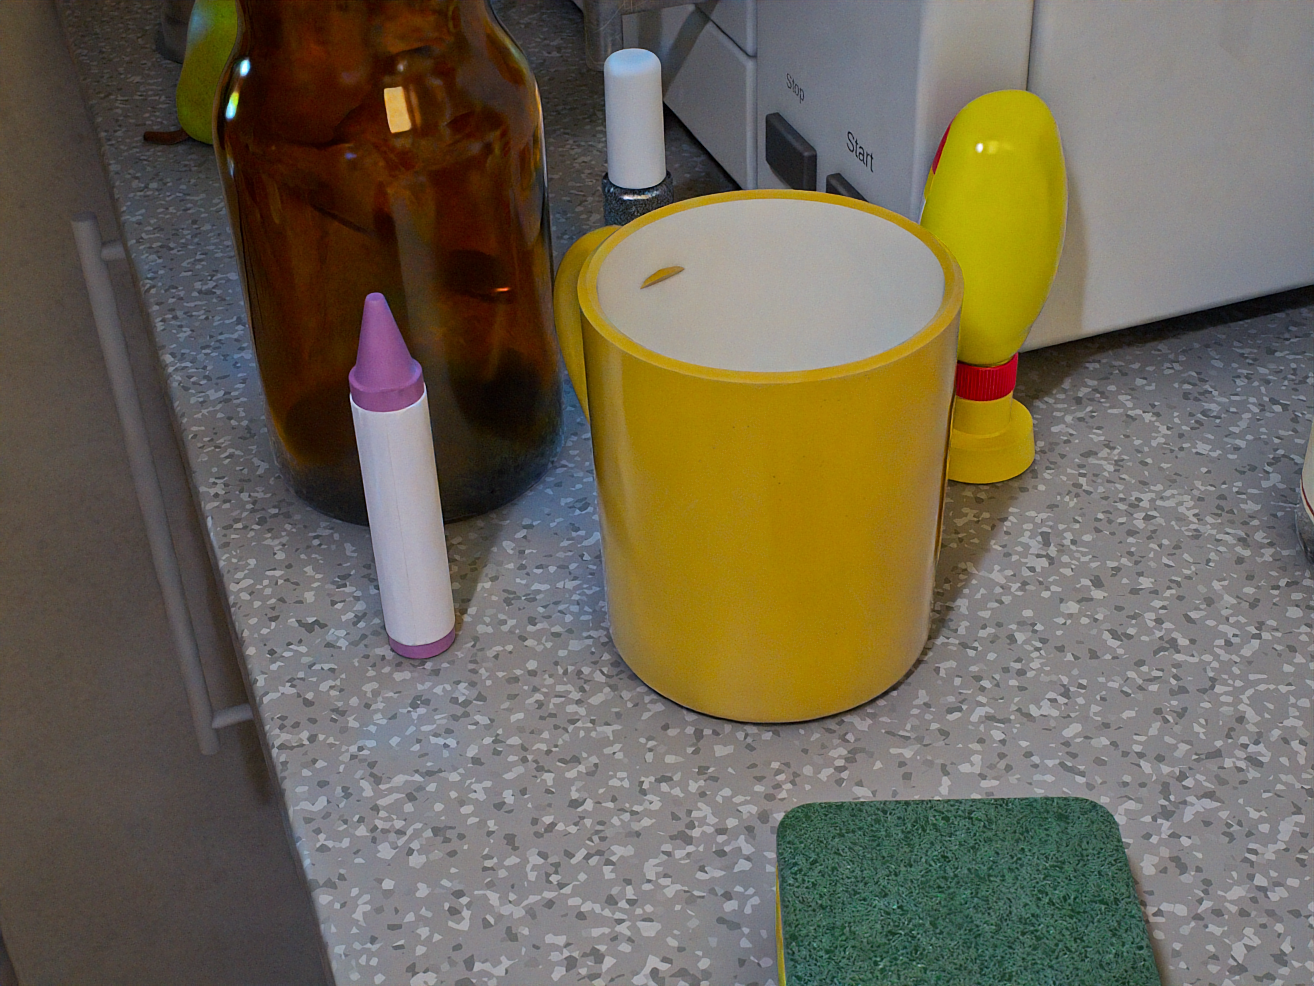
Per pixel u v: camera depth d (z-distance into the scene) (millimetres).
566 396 537
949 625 449
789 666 409
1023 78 471
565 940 375
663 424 378
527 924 379
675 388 371
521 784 411
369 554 480
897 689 431
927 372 378
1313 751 410
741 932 375
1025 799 358
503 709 431
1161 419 517
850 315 436
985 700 427
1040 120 446
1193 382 531
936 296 404
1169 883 381
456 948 374
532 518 490
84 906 1310
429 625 440
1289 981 360
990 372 482
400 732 426
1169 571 463
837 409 369
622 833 398
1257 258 531
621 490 401
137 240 623
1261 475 494
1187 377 533
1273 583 457
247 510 497
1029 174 444
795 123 547
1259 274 535
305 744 424
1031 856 346
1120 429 513
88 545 1149
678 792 407
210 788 1290
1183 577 461
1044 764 410
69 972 1340
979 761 412
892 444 381
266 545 485
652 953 371
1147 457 502
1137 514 482
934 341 375
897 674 426
